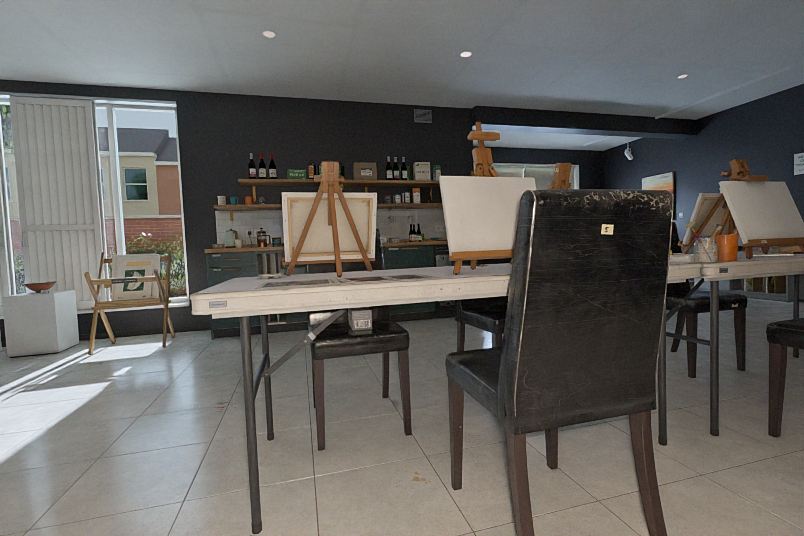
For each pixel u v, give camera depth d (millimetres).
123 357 3344
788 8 3184
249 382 1145
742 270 1552
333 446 1675
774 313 4126
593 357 948
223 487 1409
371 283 1173
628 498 1263
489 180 1479
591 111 5516
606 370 969
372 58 3744
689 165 6226
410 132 5001
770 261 1587
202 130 4364
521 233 868
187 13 2942
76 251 4115
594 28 3369
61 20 2967
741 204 1742
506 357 932
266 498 1336
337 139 4761
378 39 3410
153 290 3816
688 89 4839
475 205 1437
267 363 1733
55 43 3275
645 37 3553
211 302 1053
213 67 3798
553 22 3253
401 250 4406
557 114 5426
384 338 1681
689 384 2223
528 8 3046
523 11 3083
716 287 1602
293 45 3454
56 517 1280
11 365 3225
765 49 3873
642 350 989
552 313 888
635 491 1299
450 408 1328
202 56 3582
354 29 3241
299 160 4652
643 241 920
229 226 4469
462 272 1478
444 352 3103
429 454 1579
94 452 1704
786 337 1541
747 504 1212
